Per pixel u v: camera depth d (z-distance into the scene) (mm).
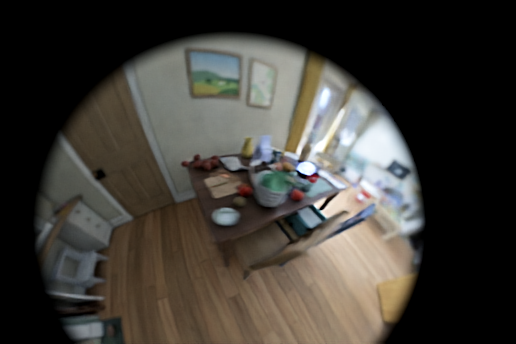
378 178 1588
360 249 1070
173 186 1334
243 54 396
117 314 641
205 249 1139
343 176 2660
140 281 883
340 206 1656
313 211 766
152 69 327
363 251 1045
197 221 1373
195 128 901
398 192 1174
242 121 1002
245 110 898
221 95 692
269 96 795
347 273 896
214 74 514
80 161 512
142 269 962
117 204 1085
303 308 753
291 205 503
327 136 1553
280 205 500
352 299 708
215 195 534
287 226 786
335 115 1137
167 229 1291
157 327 649
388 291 530
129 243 1143
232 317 751
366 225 1362
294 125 1128
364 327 492
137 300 765
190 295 853
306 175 592
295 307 768
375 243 1108
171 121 748
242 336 652
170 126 782
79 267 675
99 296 698
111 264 947
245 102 819
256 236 733
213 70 482
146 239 1192
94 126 415
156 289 856
